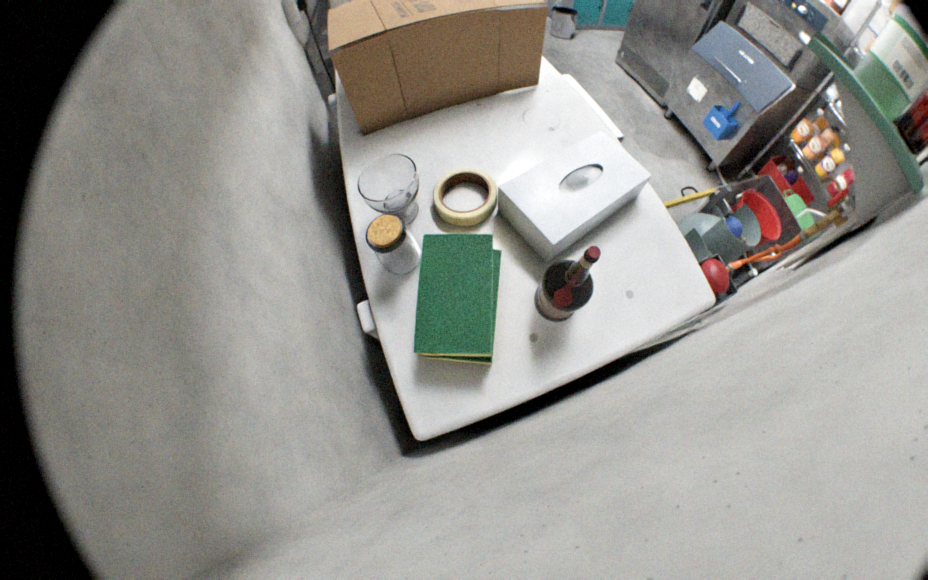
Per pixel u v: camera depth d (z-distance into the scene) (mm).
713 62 1089
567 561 64
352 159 484
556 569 62
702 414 123
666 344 520
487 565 75
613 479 107
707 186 1577
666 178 1562
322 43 640
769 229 1128
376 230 348
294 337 313
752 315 290
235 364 192
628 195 433
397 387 385
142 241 101
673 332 700
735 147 1306
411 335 403
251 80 274
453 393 385
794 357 109
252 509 137
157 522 51
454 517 129
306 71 568
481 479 188
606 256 449
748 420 88
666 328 424
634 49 1620
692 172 1598
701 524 52
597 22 2005
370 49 339
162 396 100
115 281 73
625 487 95
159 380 101
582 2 1759
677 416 141
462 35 384
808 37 531
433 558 88
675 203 1007
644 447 125
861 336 69
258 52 285
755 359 148
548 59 1856
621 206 463
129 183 81
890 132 96
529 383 393
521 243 448
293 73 466
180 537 62
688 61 1245
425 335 345
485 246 380
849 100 159
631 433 154
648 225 470
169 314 125
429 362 395
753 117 1068
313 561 95
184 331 139
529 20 392
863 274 119
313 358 344
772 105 947
